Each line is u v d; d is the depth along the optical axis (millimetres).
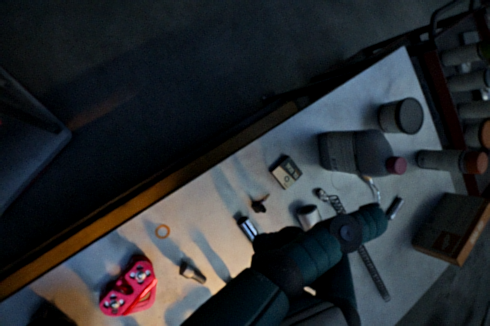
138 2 1380
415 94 883
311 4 1727
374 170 597
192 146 1508
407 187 886
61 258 1081
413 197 899
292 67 1697
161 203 623
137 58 1393
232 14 1553
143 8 1390
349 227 122
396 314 904
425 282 949
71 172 1312
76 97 1305
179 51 1463
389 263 875
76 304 568
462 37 1042
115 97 1366
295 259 110
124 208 1161
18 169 1104
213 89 1535
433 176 931
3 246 1212
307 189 753
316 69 1757
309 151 750
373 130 610
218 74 1541
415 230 911
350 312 101
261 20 1615
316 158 759
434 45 925
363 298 844
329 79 1125
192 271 625
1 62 1181
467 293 2493
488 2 2378
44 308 545
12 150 1093
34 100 1115
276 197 722
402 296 909
